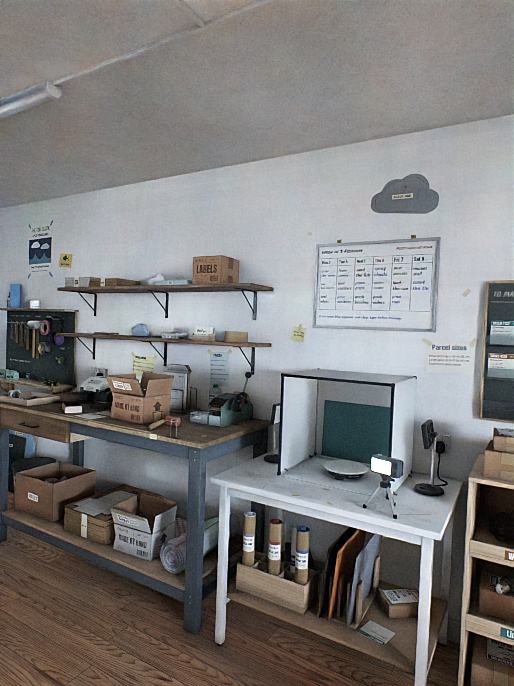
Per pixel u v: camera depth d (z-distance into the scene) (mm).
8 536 2960
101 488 3333
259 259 2638
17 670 1824
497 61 1606
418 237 2185
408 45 1537
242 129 2233
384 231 2268
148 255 3084
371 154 2300
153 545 2344
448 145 2115
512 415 1973
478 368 2054
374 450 2216
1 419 2835
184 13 1421
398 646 1732
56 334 3189
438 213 2138
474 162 2059
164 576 2196
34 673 1812
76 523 2600
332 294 2403
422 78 1731
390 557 2260
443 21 1413
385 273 2260
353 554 2032
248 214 2675
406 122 2094
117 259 3237
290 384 2117
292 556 2035
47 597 2319
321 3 1356
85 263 3412
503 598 1724
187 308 2913
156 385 2395
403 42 1522
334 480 1995
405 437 2013
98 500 2741
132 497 2578
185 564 2103
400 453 1942
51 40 1582
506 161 1994
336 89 1833
